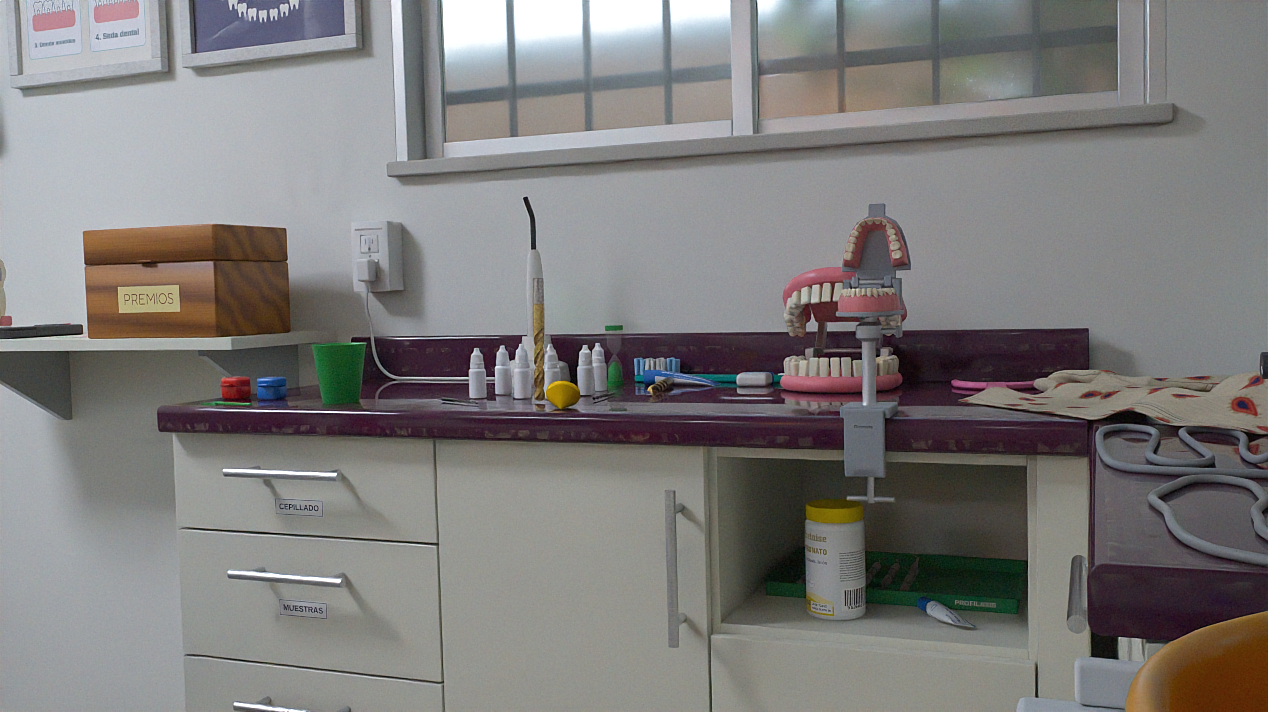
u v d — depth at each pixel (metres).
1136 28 1.551
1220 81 1.451
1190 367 1.482
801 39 1.723
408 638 1.417
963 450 1.139
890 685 1.203
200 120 2.034
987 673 1.167
